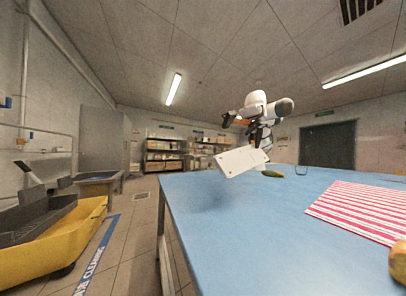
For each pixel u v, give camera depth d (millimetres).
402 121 1909
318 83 1778
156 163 2847
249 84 1850
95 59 1414
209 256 155
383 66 1348
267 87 1921
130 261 612
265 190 436
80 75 1360
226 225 222
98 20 984
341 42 1121
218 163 282
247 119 393
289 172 871
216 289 118
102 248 687
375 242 188
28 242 509
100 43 1198
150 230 853
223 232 202
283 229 214
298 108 2773
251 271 137
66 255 522
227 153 306
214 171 830
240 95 2214
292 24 976
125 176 1935
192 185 476
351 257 159
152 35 1101
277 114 422
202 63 1434
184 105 2769
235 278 129
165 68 1538
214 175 689
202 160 1771
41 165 901
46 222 595
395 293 119
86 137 1428
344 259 156
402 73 1518
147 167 2731
